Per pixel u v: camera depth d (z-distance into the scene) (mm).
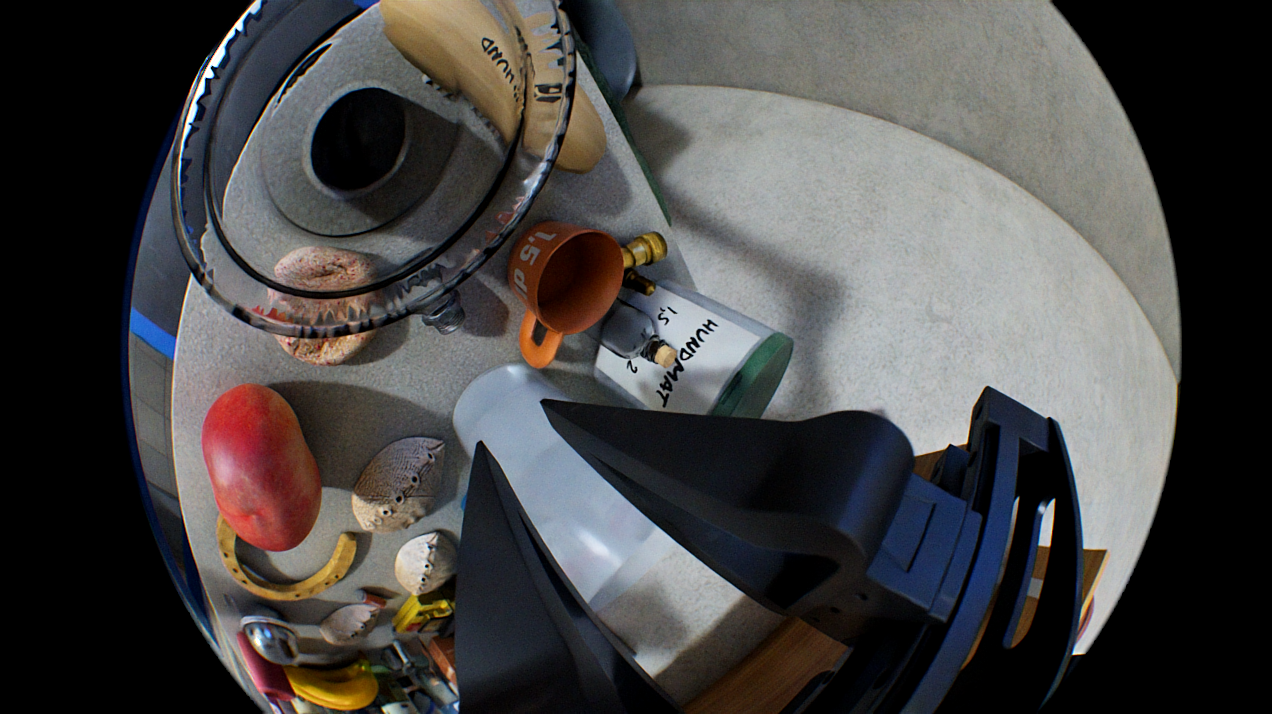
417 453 206
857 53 439
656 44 751
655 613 377
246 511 52
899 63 385
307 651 114
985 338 340
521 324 241
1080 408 200
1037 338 288
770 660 240
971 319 359
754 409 333
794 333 467
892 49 366
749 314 504
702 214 614
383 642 241
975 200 407
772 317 489
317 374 131
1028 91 161
